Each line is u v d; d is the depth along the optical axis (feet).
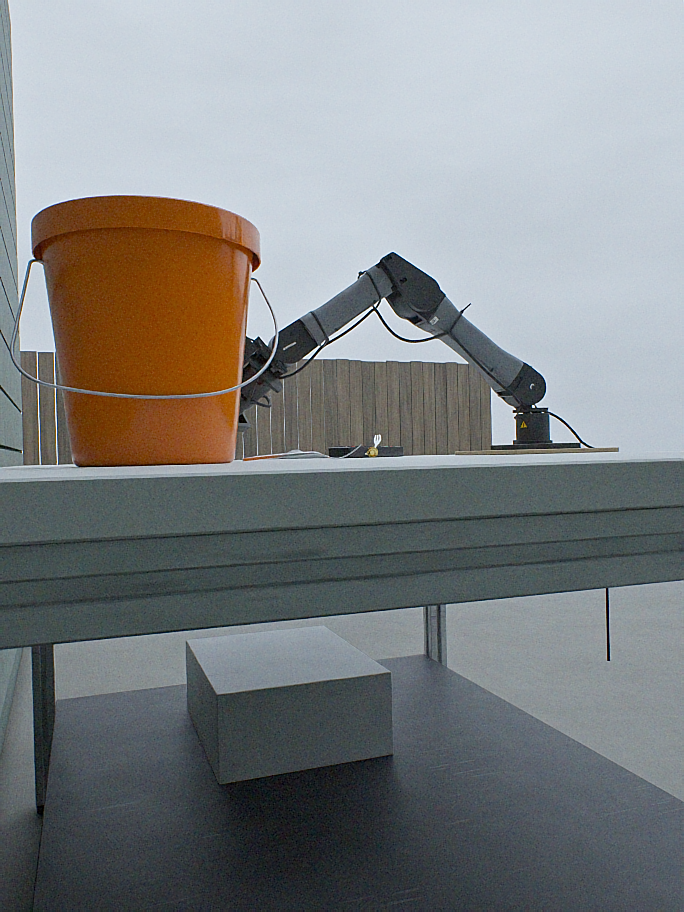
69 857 3.252
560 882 2.974
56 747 4.508
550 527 1.344
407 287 4.060
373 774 4.019
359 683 4.206
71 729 4.805
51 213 2.482
